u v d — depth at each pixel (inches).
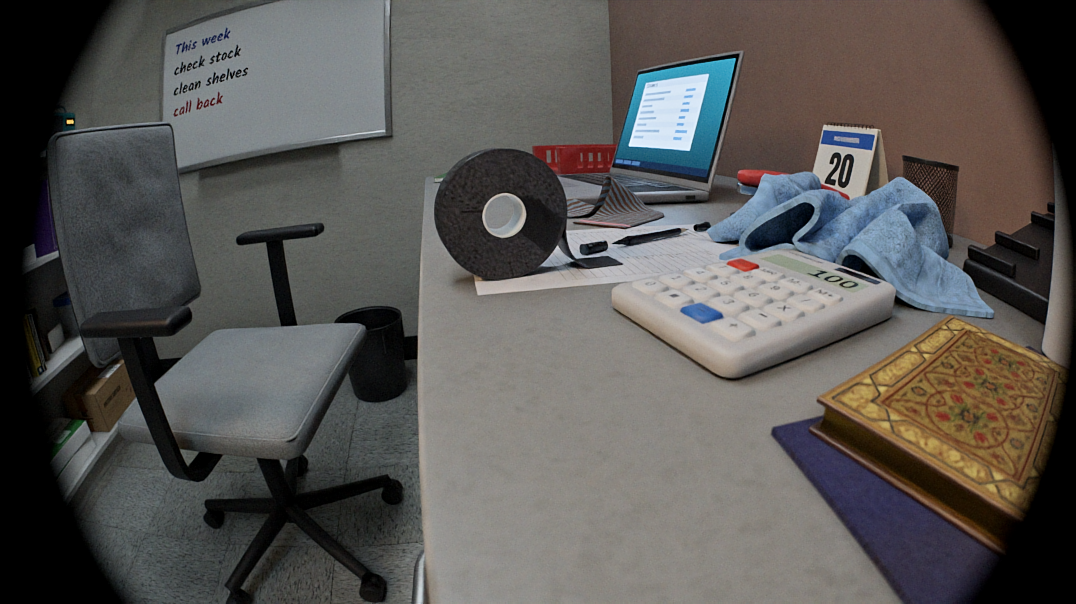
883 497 3.90
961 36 15.09
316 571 32.33
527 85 64.79
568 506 4.69
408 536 37.96
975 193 17.37
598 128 69.21
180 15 46.12
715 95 25.18
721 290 9.28
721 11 37.95
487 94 63.89
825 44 26.70
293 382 28.16
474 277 12.67
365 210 64.66
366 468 47.14
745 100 38.00
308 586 30.50
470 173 11.27
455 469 5.31
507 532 4.33
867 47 22.90
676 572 3.70
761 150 37.27
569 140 68.78
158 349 60.85
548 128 67.50
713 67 25.57
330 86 57.47
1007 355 5.19
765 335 7.28
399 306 70.13
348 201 63.62
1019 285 8.47
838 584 3.12
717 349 7.10
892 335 8.04
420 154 64.27
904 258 9.44
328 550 31.25
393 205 65.49
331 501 37.27
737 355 6.88
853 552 3.43
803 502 4.30
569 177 32.87
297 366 30.45
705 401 6.53
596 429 6.05
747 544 3.89
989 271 9.89
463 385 7.25
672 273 10.30
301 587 30.22
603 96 67.84
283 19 52.03
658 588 3.54
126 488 35.56
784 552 3.69
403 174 64.53
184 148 53.35
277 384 27.62
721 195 28.54
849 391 5.15
